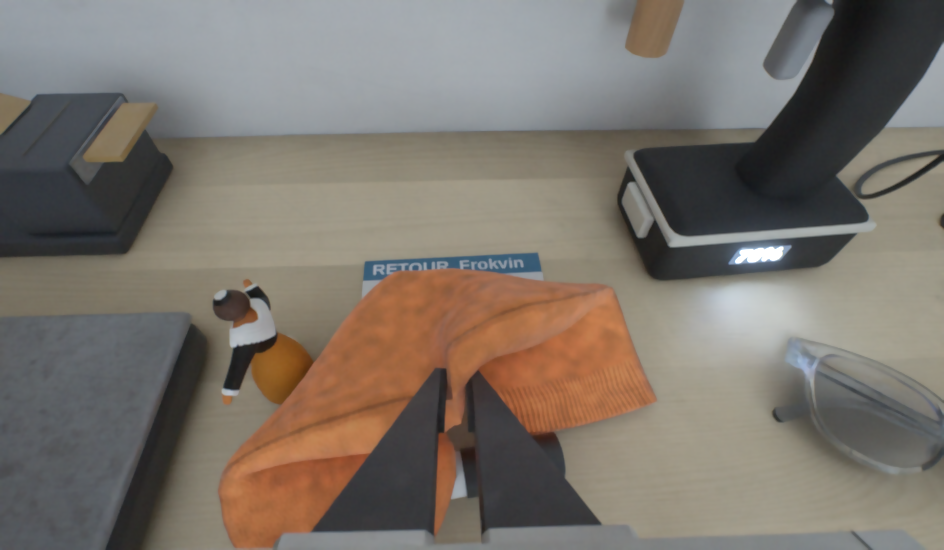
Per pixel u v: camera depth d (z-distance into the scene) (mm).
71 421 174
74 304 245
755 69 313
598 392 210
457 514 185
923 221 290
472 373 159
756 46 300
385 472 108
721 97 329
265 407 211
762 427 208
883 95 191
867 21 171
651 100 329
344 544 83
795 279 260
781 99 332
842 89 193
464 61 302
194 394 215
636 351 231
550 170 315
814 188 233
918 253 273
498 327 158
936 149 336
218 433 204
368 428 166
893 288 257
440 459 174
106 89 306
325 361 193
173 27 277
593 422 209
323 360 194
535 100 326
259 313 176
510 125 342
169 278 256
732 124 348
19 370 187
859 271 264
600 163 321
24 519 154
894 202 300
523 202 296
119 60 291
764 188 235
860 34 176
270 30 281
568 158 324
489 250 271
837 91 195
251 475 168
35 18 269
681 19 285
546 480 105
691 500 189
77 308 243
